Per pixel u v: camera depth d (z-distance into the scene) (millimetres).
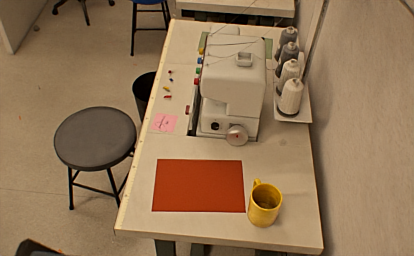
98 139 1605
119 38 2850
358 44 987
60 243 1777
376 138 823
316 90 1391
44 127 2244
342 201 1008
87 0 3186
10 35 2593
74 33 2871
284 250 1027
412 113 674
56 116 2306
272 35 1632
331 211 1095
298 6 1918
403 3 600
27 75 2541
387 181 752
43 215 1868
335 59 1184
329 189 1131
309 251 1019
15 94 2418
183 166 1157
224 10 1801
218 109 1185
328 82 1241
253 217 1012
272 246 1016
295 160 1189
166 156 1181
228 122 1183
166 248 1243
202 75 1065
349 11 1084
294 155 1202
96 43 2799
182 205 1068
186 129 1258
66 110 2341
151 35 2891
